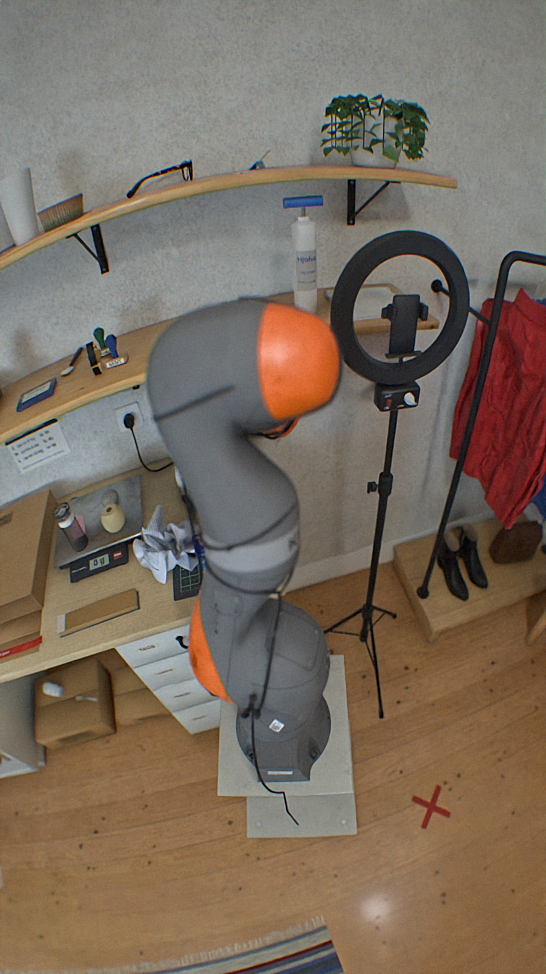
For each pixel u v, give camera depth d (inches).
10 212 16.41
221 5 11.66
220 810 58.96
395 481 67.63
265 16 13.65
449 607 71.98
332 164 27.31
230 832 57.16
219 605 21.27
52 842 53.47
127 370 30.27
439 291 42.54
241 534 18.46
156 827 56.91
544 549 78.25
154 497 45.69
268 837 56.48
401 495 70.82
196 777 61.66
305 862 54.88
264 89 20.30
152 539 39.26
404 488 69.66
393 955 46.67
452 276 24.79
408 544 79.55
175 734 65.40
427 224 35.36
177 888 51.90
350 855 55.37
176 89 17.94
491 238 37.63
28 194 16.43
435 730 65.49
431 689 69.37
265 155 23.67
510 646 73.19
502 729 64.89
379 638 74.79
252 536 18.60
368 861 54.78
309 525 69.15
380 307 35.32
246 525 18.33
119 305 32.97
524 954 44.27
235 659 23.21
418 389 32.00
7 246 22.41
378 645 74.05
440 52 18.10
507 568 76.41
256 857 55.20
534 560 77.46
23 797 57.00
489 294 44.23
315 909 50.98
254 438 52.48
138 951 45.59
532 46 15.54
